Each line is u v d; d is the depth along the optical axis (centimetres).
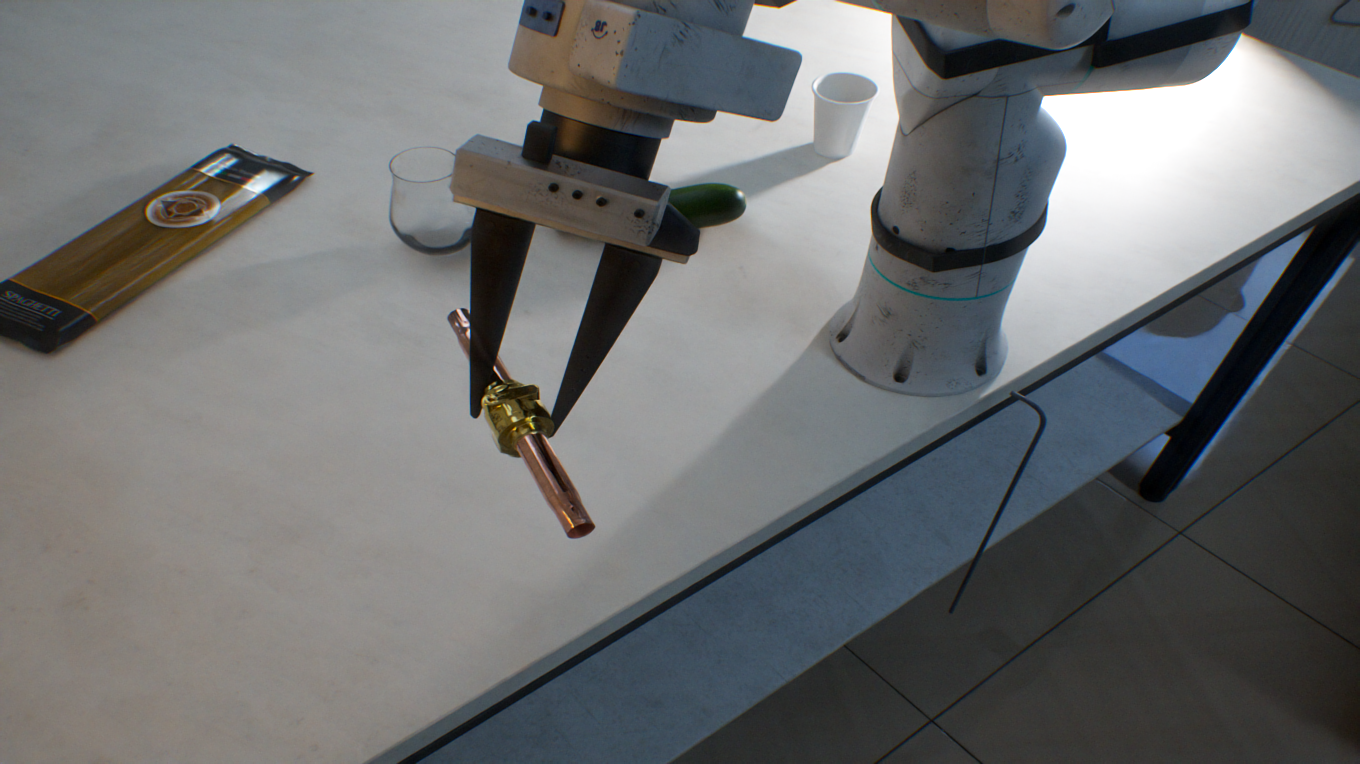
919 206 86.4
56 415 96.9
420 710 78.4
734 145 127.9
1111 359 192.2
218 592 84.8
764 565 160.7
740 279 111.6
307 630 82.7
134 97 131.5
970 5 50.5
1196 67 76.8
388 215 117.4
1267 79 139.6
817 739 166.5
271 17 145.3
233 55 138.6
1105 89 78.5
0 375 100.0
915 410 99.6
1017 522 167.3
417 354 103.1
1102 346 114.8
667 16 48.0
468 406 98.7
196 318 105.8
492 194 49.5
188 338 103.9
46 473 92.5
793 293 110.3
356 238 114.6
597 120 51.3
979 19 51.1
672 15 48.0
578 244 114.9
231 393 99.1
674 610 155.1
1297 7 238.6
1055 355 105.0
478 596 85.0
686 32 46.7
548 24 49.1
